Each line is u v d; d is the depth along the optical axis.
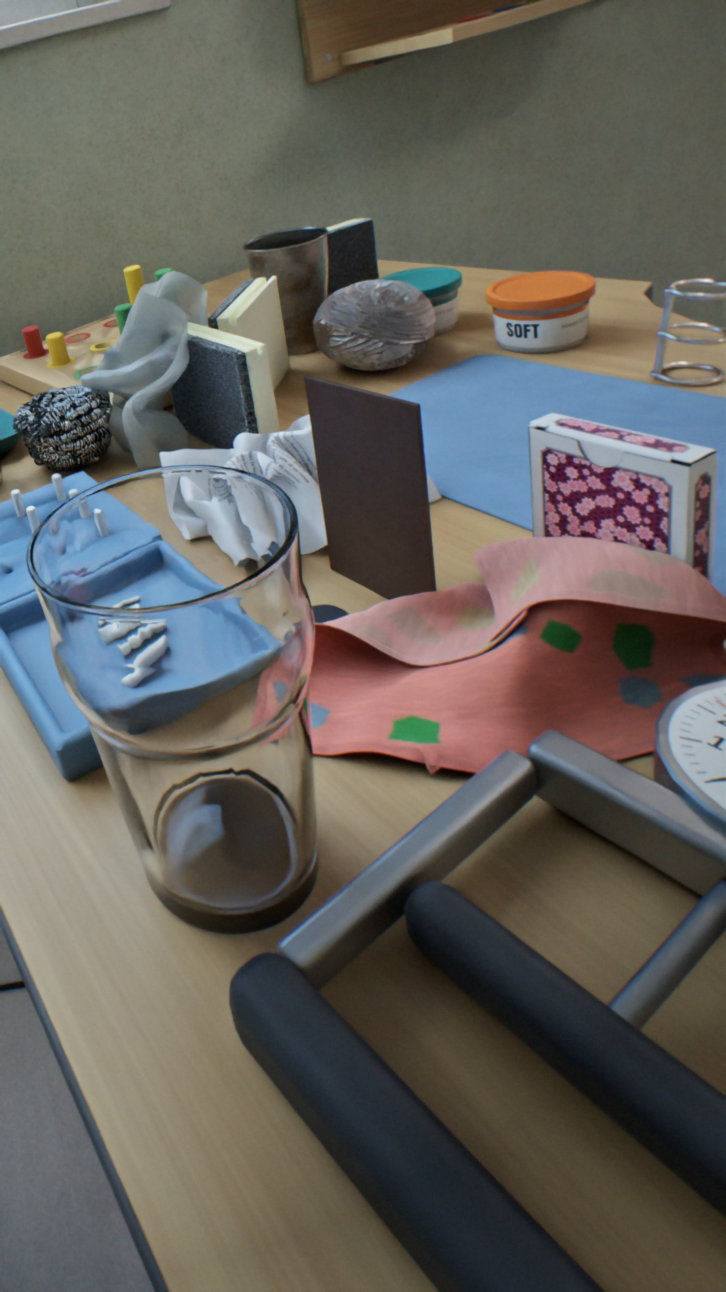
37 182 1.044
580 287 0.614
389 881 0.254
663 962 0.217
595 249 1.458
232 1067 0.237
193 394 0.632
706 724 0.267
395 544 0.392
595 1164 0.197
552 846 0.273
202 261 1.160
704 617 0.300
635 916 0.246
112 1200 0.797
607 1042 0.199
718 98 1.488
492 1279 0.165
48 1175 0.830
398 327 0.640
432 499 0.480
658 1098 0.187
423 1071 0.224
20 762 0.376
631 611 0.321
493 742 0.309
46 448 0.643
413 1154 0.186
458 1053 0.226
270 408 0.573
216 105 1.112
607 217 1.451
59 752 0.351
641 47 1.385
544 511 0.366
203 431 0.638
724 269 1.612
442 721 0.323
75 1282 0.748
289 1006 0.222
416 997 0.242
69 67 1.025
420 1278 0.187
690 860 0.240
